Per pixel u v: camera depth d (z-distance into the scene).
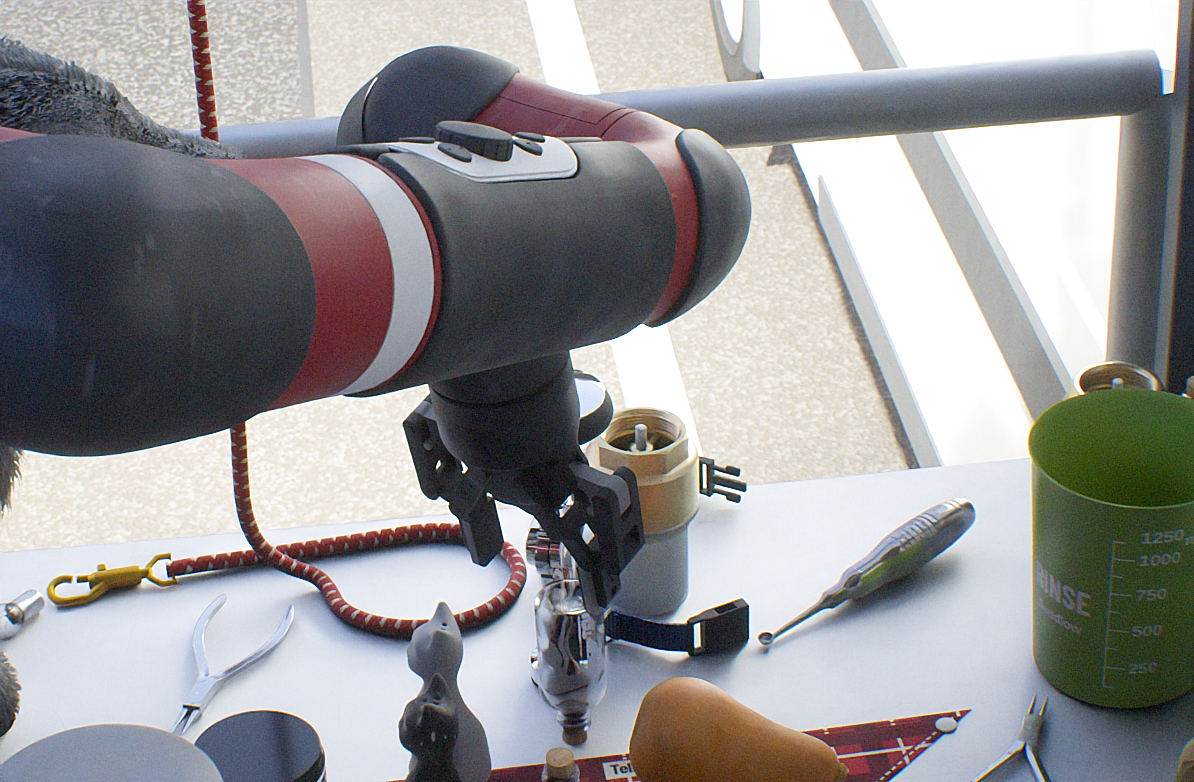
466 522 1.493
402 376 1.008
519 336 1.053
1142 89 1.703
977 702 1.582
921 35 3.574
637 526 1.425
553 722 1.598
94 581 1.741
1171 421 1.583
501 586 1.723
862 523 1.754
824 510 1.770
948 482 1.787
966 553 1.715
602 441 1.643
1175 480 1.596
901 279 3.856
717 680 1.621
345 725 1.609
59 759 0.873
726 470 1.770
